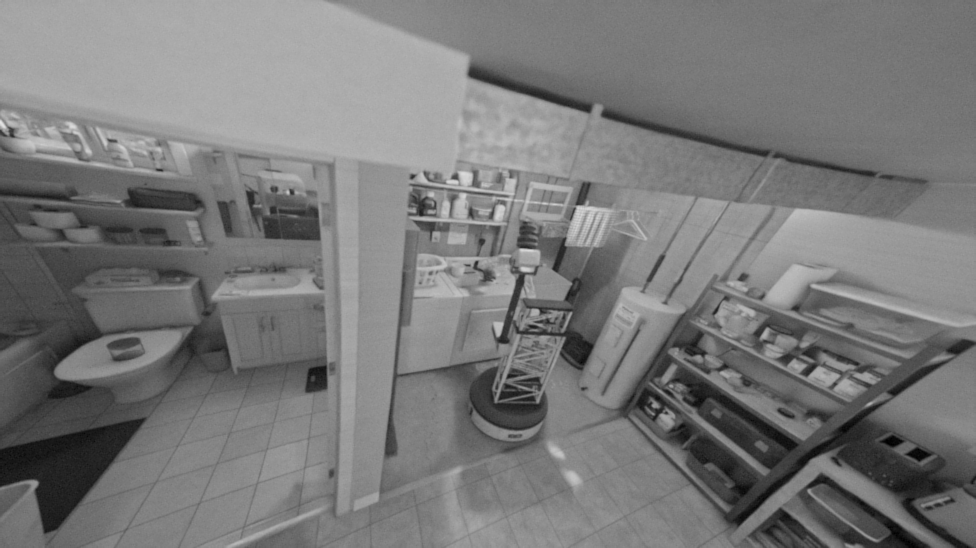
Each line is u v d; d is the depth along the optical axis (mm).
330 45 424
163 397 2172
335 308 1075
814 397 1887
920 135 657
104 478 1746
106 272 2093
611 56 395
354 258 966
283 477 1796
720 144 968
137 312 2167
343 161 819
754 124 658
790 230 1930
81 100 381
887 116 541
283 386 2352
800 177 1108
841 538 1616
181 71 391
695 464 2170
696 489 2154
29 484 1353
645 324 2259
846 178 1222
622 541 1786
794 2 263
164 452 1865
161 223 2122
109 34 367
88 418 2015
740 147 982
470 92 549
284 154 766
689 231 2414
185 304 2238
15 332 2031
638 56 384
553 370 3028
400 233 995
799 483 1623
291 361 2588
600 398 2657
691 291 2411
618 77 468
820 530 1623
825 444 1861
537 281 3653
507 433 2098
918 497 1519
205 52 391
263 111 430
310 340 2472
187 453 1867
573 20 323
